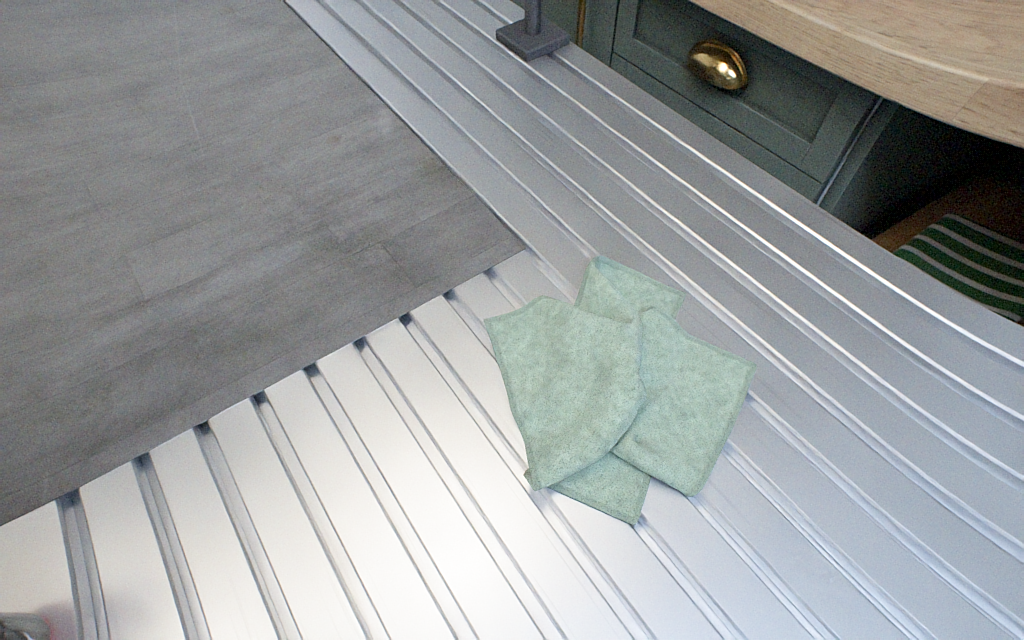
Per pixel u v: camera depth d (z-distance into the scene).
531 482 0.329
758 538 0.320
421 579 0.312
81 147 0.534
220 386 0.385
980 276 0.818
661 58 0.821
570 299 0.436
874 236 0.930
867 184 0.752
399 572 0.314
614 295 0.391
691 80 0.795
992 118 0.511
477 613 0.301
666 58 0.813
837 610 0.299
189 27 0.657
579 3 0.841
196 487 0.345
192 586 0.325
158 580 0.316
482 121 0.548
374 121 0.551
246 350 0.401
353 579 0.324
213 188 0.500
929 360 0.384
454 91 0.578
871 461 0.344
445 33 0.642
